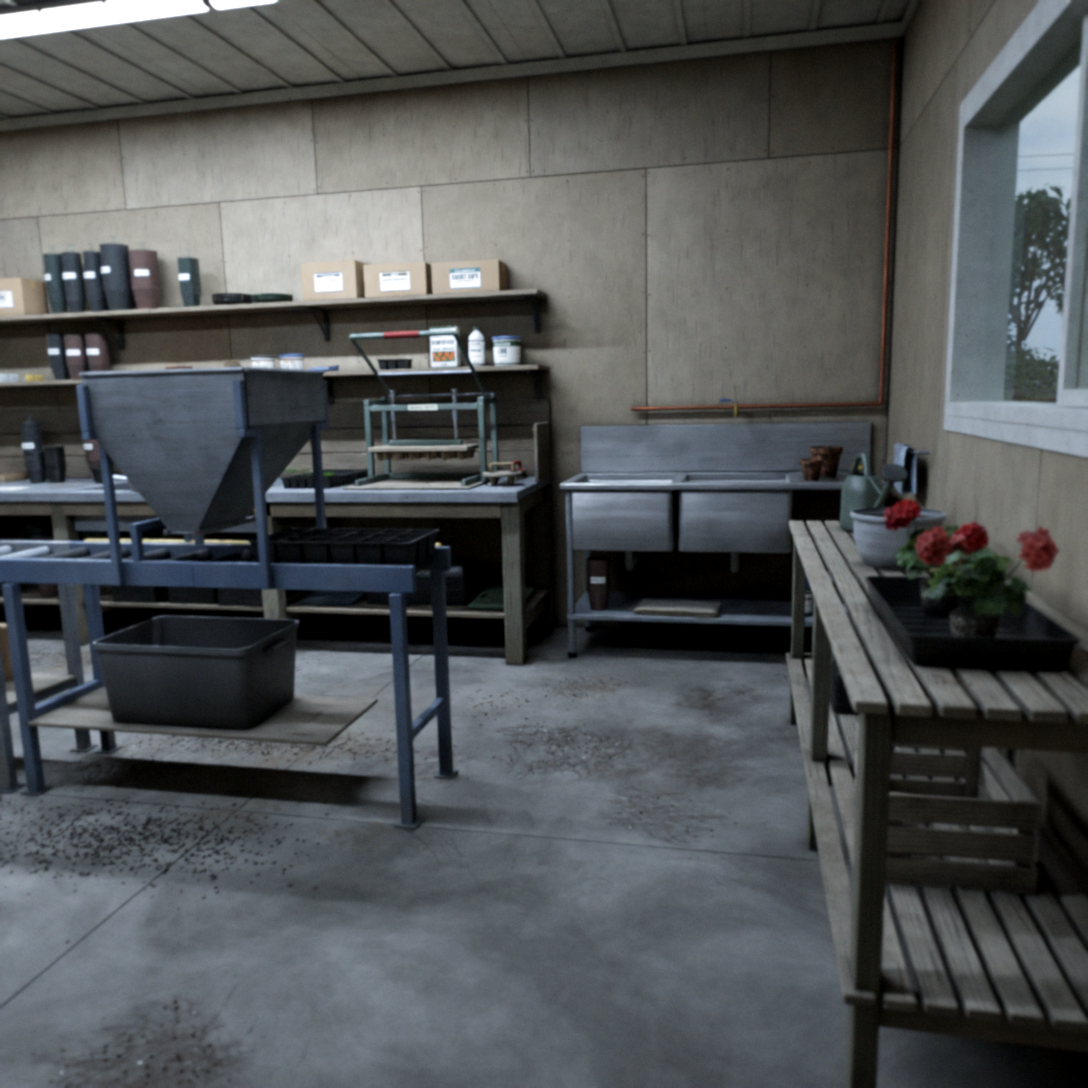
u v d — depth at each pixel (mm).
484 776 3148
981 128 3018
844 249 4496
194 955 2168
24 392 5672
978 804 1842
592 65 4597
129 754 3426
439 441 4704
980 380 3148
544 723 3641
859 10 4153
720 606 4525
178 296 5330
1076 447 1986
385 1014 1944
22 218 5469
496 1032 1880
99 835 2775
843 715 2893
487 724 3646
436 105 4816
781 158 4490
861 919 1550
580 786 3048
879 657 1711
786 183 4504
